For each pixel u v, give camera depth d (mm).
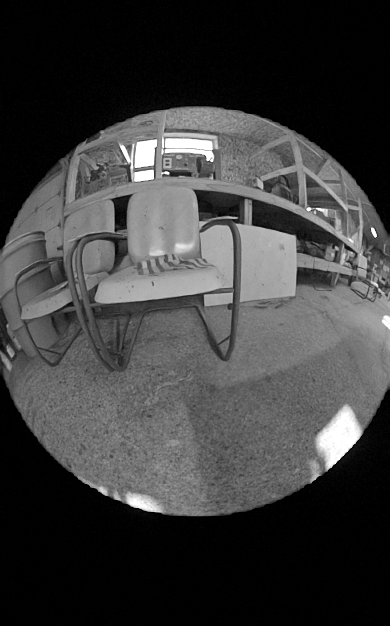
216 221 462
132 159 950
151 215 637
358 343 555
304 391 421
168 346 723
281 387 469
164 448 290
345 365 454
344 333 685
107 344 713
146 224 650
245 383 517
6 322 401
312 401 367
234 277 397
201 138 919
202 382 536
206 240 921
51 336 626
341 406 276
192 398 471
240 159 1165
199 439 326
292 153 805
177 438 328
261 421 359
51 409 268
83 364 558
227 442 310
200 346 723
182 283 340
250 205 861
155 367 601
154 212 636
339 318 867
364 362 399
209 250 949
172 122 497
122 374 548
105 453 219
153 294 329
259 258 1050
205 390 502
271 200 805
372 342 498
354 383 332
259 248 1022
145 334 806
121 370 513
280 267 1122
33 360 457
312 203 1431
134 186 591
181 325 883
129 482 144
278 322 878
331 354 556
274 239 1023
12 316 296
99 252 645
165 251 730
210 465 239
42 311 268
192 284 344
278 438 283
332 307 1051
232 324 459
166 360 640
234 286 407
